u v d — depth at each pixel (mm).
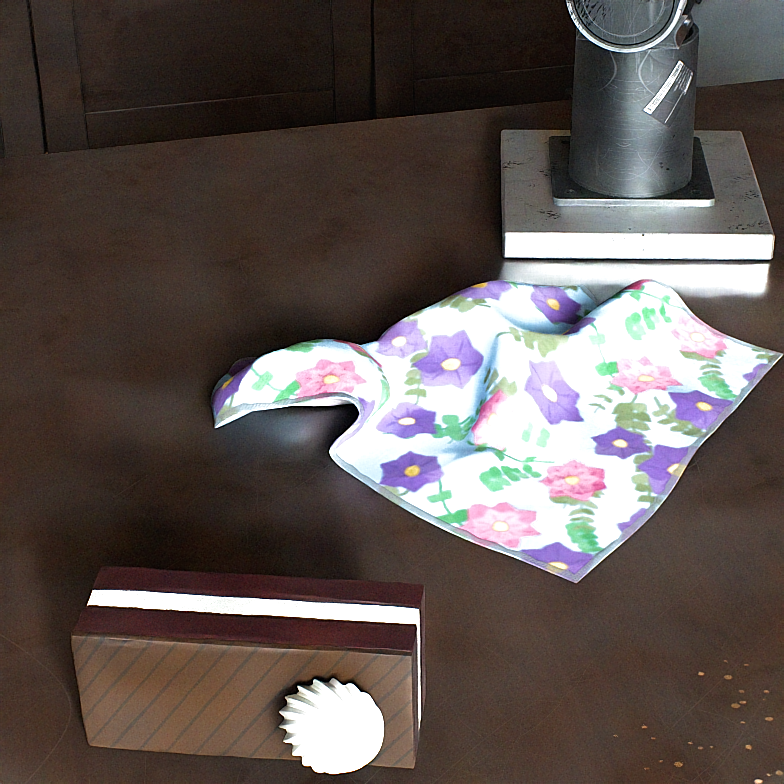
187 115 2679
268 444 820
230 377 856
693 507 771
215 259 983
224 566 740
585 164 1000
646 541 750
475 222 1017
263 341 903
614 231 968
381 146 1113
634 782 627
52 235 1012
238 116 2698
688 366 871
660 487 782
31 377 876
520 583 727
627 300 884
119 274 969
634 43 938
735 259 971
